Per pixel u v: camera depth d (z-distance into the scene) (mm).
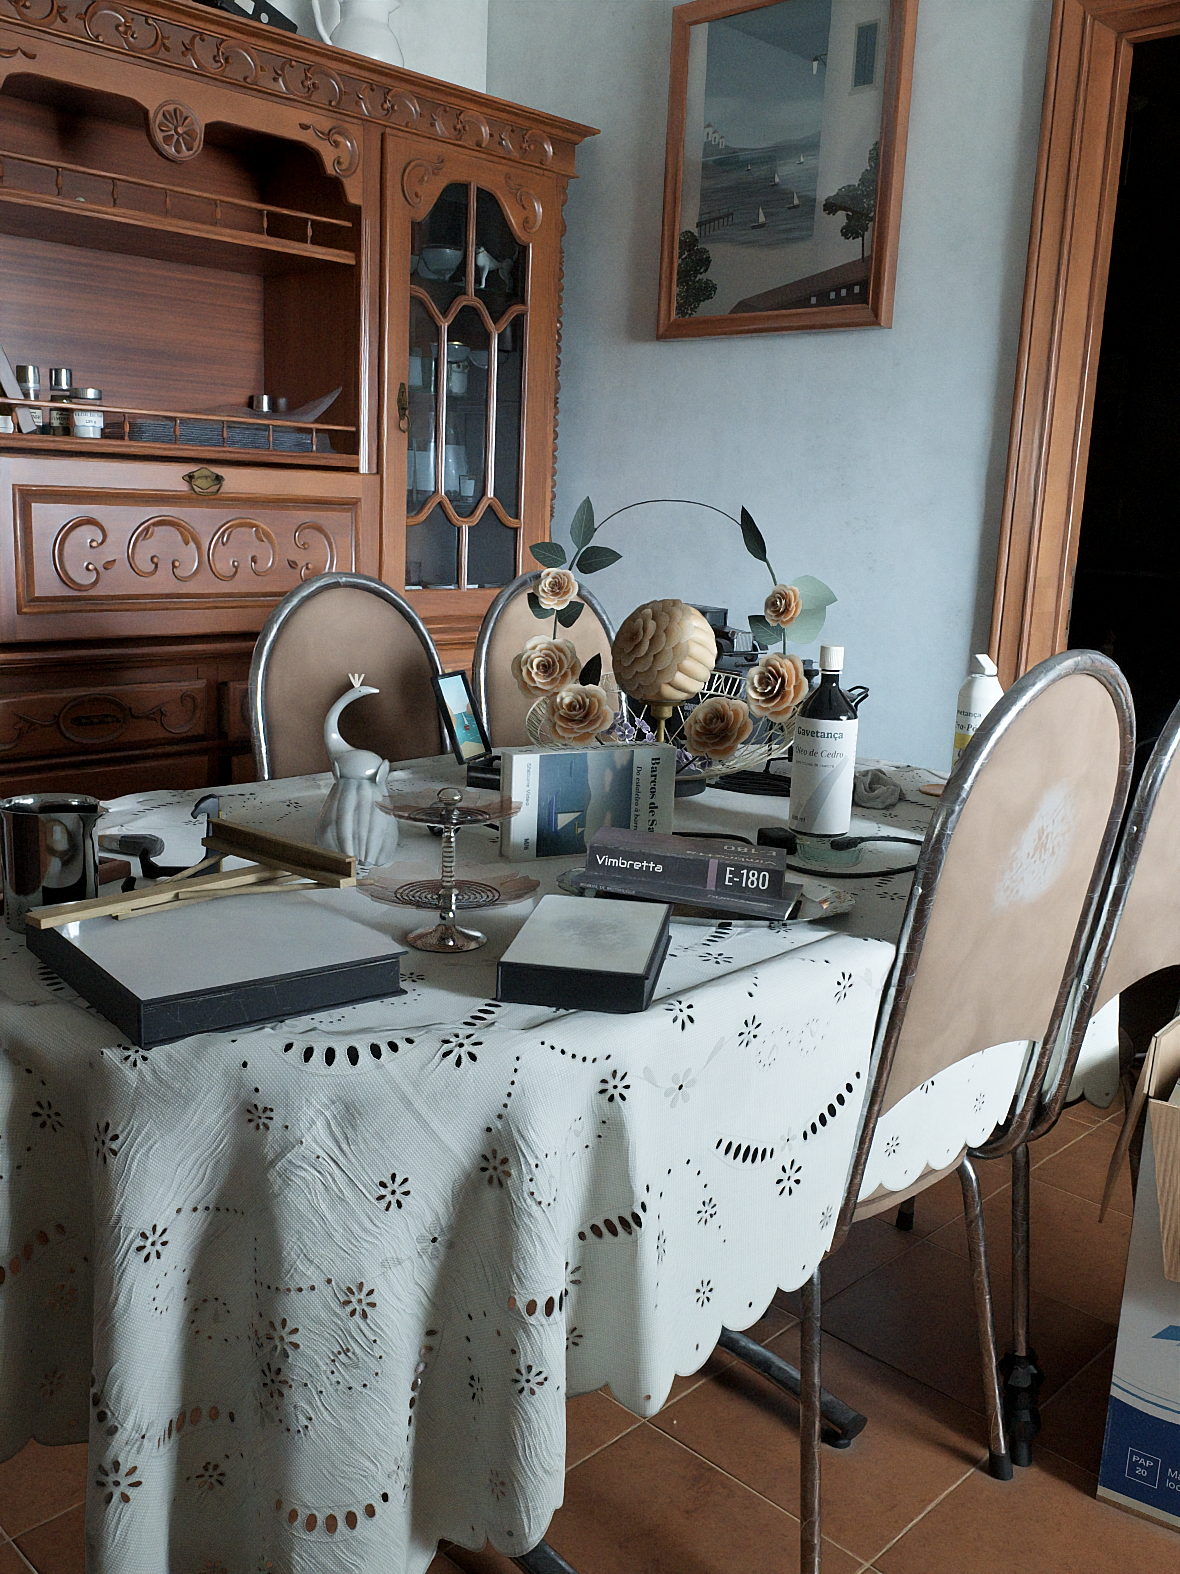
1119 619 6653
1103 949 1576
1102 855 1490
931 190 2698
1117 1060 1740
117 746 2564
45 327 2803
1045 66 2516
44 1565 1488
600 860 1353
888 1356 1921
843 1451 1723
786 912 1275
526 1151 996
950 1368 1900
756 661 2846
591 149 3293
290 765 1957
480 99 2984
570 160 3234
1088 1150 2577
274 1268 982
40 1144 1036
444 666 3089
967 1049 1415
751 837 1658
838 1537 1578
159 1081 964
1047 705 1282
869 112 2746
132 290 2918
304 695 1974
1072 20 2459
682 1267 1133
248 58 2626
